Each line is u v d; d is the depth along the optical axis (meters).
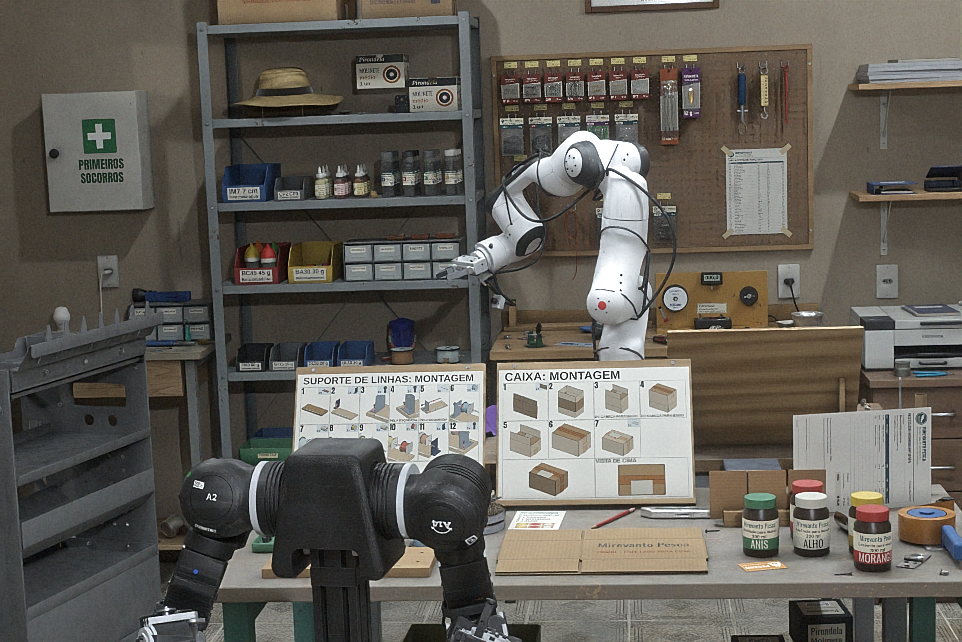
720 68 5.618
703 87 5.632
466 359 5.640
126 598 4.723
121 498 4.679
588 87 5.609
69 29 5.825
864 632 4.210
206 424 5.989
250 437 5.966
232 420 5.978
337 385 3.638
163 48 5.804
